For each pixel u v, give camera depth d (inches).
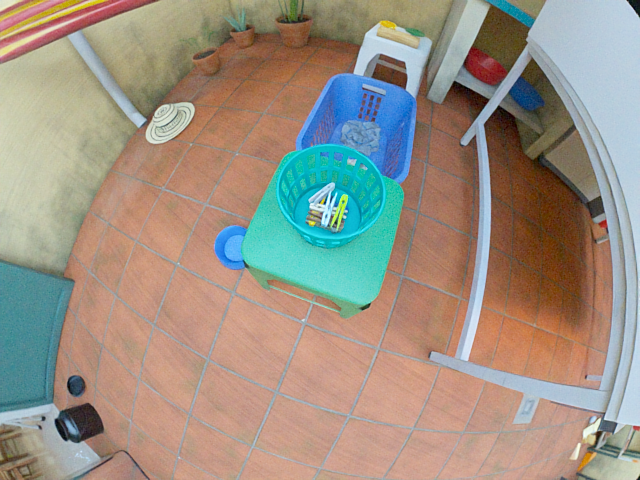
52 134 21.46
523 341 29.51
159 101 46.71
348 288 16.44
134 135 43.92
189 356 30.71
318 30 51.10
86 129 29.62
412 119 29.36
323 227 17.31
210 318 32.44
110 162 40.61
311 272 16.79
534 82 32.15
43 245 26.95
